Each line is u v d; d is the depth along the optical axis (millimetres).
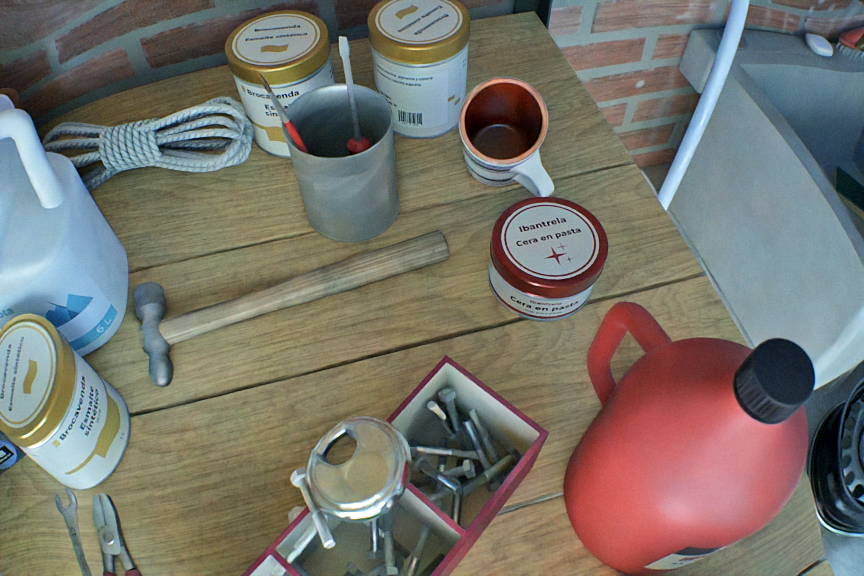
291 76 570
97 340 515
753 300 955
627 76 992
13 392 372
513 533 441
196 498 455
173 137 596
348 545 433
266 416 493
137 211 619
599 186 632
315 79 592
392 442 369
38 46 612
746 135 869
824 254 754
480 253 585
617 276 568
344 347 528
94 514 430
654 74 1004
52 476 456
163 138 600
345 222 568
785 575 402
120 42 692
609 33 908
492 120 624
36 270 416
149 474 465
